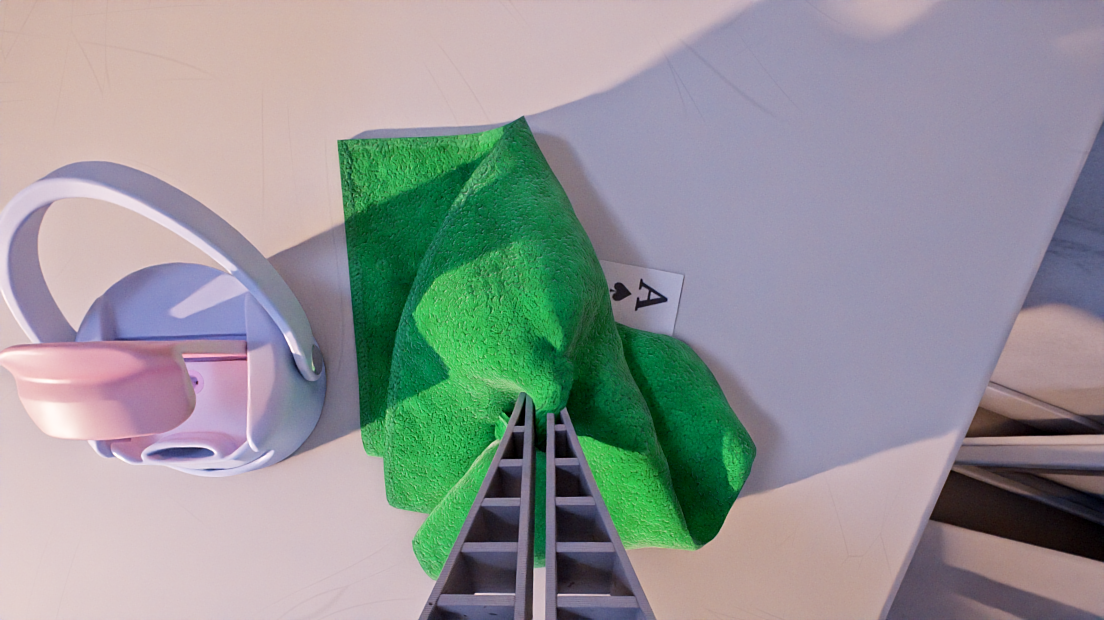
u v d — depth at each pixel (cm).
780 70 15.7
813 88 15.7
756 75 15.7
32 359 9.7
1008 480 91.2
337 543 16.8
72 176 10.0
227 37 15.1
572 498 10.9
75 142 15.3
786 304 16.4
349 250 15.7
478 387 14.1
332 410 16.4
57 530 16.5
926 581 81.5
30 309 12.2
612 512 15.1
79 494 16.4
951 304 16.6
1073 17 15.7
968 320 16.6
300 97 15.4
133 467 16.4
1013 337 65.5
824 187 16.1
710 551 17.2
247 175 15.6
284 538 16.8
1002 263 16.5
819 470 17.0
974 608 72.9
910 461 17.1
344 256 15.9
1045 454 73.3
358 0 15.1
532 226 13.2
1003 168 16.2
